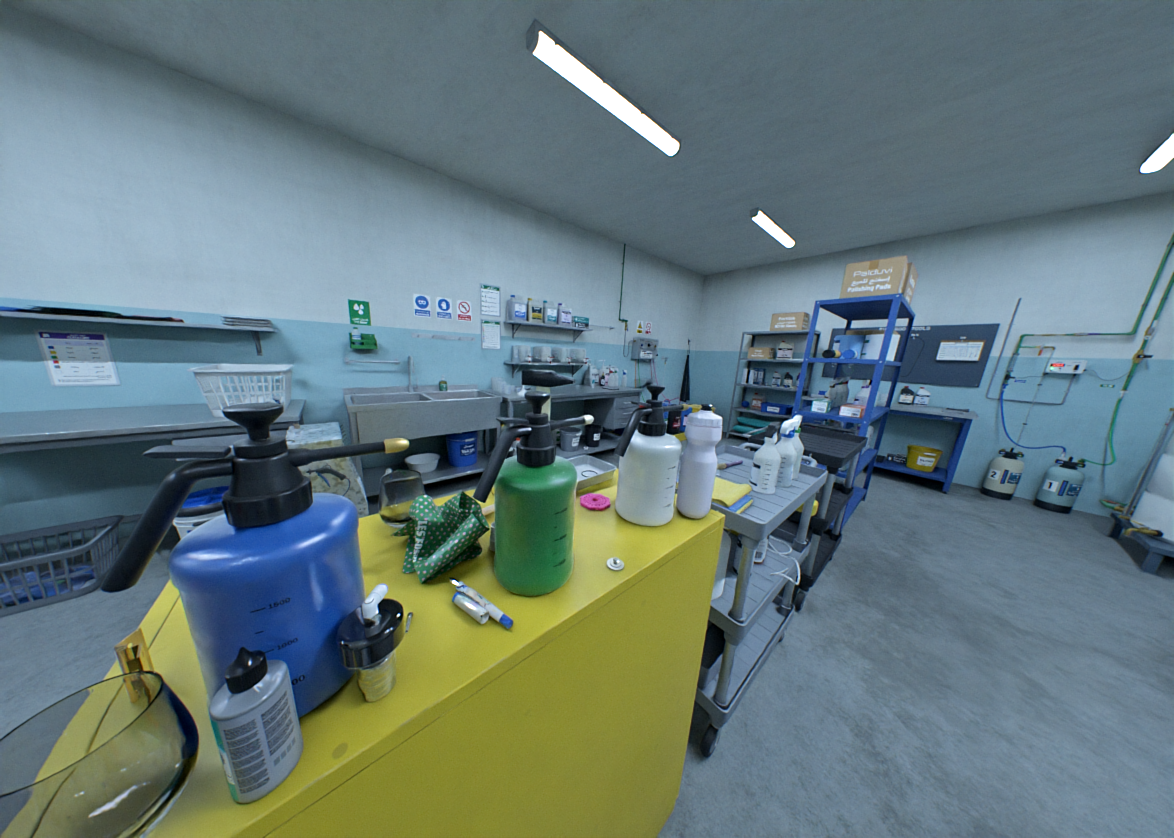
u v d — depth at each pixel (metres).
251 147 2.026
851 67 1.601
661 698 0.661
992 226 3.221
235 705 0.216
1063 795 0.962
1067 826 0.896
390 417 2.311
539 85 1.788
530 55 1.610
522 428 0.417
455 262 2.948
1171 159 2.171
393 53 1.631
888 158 2.286
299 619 0.268
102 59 1.647
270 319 2.236
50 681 1.157
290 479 0.280
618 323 4.502
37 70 1.546
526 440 0.429
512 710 0.371
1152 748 1.094
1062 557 2.216
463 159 2.516
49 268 1.667
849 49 1.510
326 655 0.291
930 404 3.681
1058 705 1.223
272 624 0.255
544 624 0.392
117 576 0.232
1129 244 2.689
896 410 3.486
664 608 0.583
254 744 0.222
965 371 3.441
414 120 2.106
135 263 1.834
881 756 1.039
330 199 2.313
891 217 3.182
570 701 0.445
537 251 3.465
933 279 3.567
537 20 1.439
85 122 1.652
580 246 3.819
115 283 1.804
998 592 1.837
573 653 0.427
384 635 0.281
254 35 1.566
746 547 0.866
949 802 0.936
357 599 0.323
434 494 2.766
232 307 2.109
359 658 0.272
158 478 2.050
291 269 2.254
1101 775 1.014
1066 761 1.047
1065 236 2.914
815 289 4.427
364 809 0.274
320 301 2.389
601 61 1.626
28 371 1.687
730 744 1.055
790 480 1.174
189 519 1.716
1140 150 2.098
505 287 3.310
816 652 1.405
